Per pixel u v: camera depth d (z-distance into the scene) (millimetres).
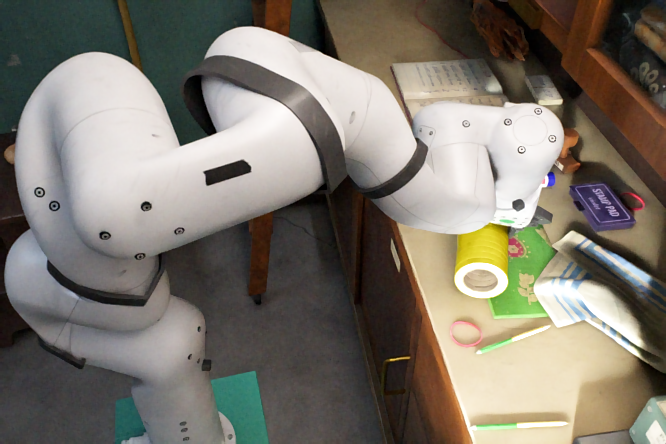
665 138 529
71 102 427
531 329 827
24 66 1772
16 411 1666
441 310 853
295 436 1603
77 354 661
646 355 786
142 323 588
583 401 746
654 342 787
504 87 1295
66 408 1671
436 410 946
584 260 917
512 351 801
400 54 1409
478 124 622
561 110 1227
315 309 1917
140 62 1745
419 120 642
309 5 1776
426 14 1566
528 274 897
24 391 1712
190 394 706
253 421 897
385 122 519
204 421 762
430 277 899
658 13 582
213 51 456
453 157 608
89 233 390
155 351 635
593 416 731
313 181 433
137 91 439
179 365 647
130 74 451
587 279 880
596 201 996
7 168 1649
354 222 1615
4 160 1676
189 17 1747
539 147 604
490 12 1459
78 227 391
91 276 510
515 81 1313
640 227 972
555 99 1235
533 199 739
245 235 2168
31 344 1830
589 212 977
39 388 1718
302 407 1666
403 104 1245
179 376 659
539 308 850
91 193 378
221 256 2093
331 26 1521
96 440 1601
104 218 382
